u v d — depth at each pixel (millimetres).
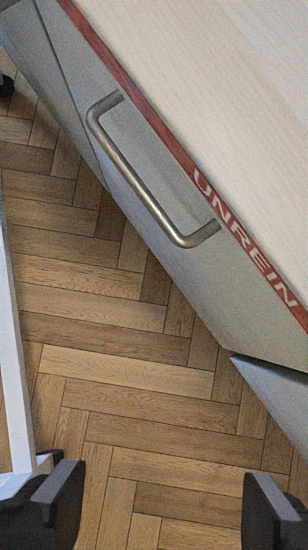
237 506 1046
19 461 852
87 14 222
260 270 236
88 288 1104
